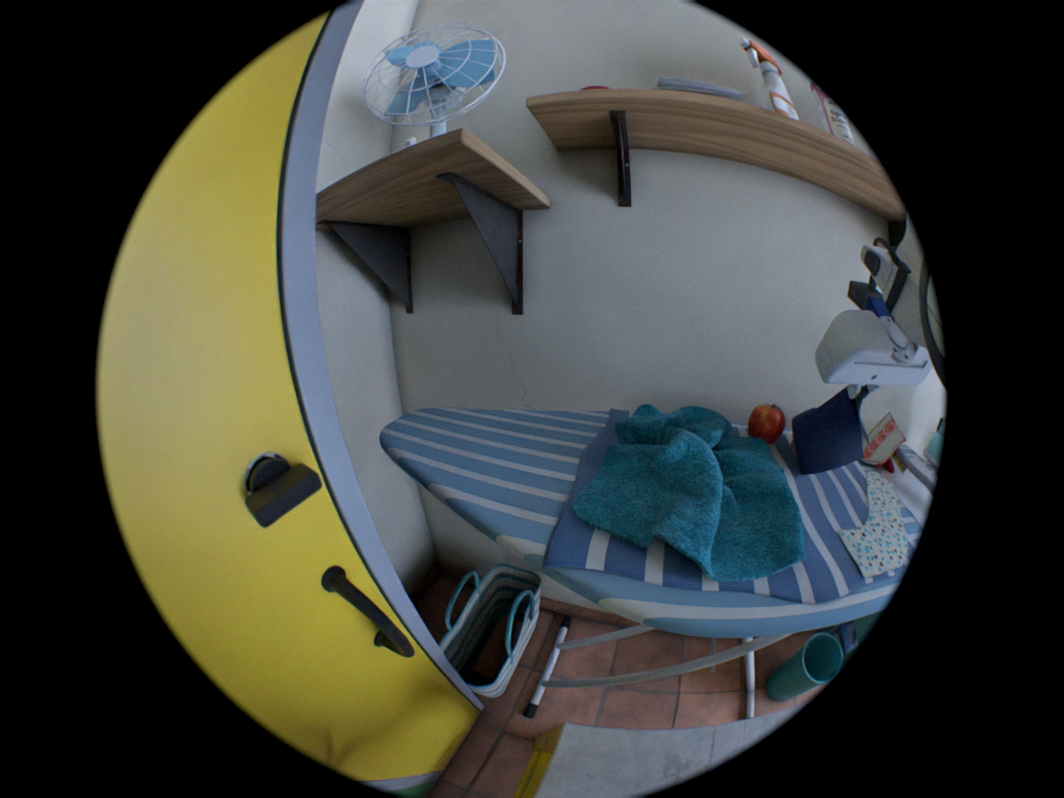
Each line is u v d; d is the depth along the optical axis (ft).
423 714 0.711
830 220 0.831
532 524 0.827
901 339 0.352
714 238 1.231
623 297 1.552
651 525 0.766
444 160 0.782
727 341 1.392
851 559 0.397
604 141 1.163
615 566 0.652
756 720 0.263
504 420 1.491
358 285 1.855
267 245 0.279
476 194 1.142
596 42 0.903
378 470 2.303
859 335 0.448
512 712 1.627
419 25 1.069
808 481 0.821
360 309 1.922
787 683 0.903
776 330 1.240
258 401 0.314
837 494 0.691
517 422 1.470
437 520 2.944
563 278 1.642
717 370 1.468
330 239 1.521
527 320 1.816
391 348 2.308
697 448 0.899
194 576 0.167
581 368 1.792
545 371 1.888
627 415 1.524
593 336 1.696
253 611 0.250
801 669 0.859
